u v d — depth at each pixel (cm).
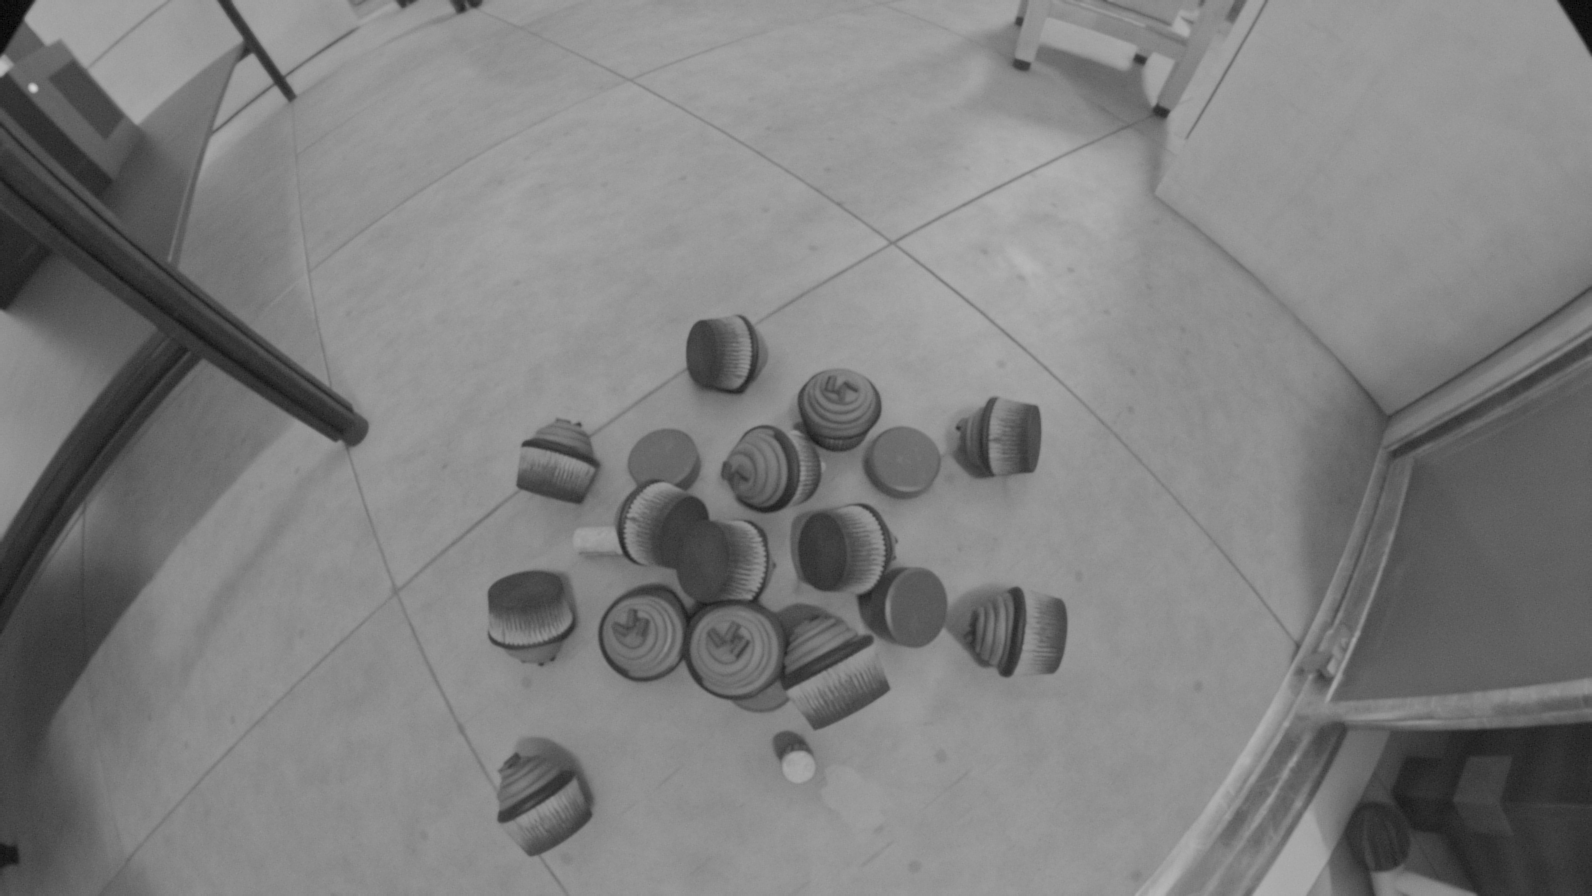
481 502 39.8
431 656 35.1
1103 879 28.7
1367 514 37.8
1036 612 30.0
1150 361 44.4
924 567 37.5
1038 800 31.2
